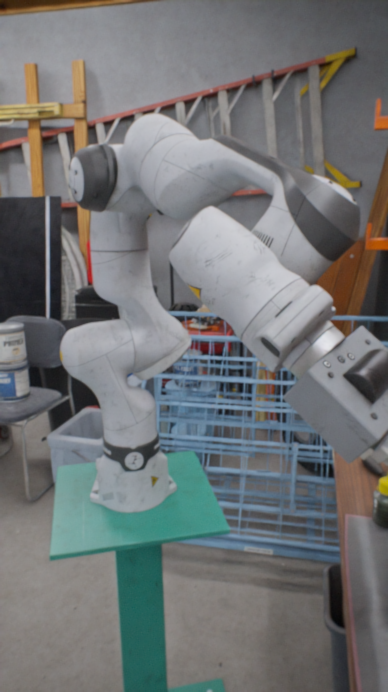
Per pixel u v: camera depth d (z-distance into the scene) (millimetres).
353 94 3554
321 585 2061
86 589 2067
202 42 3670
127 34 3763
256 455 3097
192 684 1646
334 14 3458
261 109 3700
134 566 1140
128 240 957
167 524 1040
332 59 3389
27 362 2976
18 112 3798
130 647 1192
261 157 627
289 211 561
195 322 3430
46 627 1891
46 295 3913
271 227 575
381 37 3435
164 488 1128
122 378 1020
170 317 1061
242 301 511
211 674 1692
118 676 1693
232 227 530
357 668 653
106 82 3881
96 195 843
